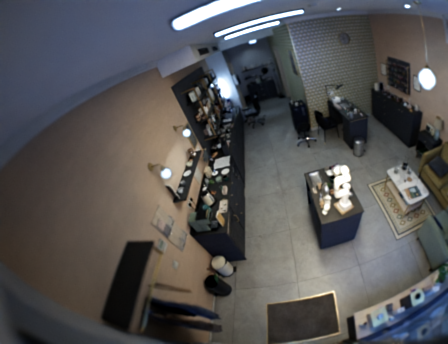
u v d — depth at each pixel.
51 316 0.228
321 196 1.983
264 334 1.590
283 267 2.301
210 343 1.500
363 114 3.119
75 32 0.290
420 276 1.124
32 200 0.615
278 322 1.670
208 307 1.986
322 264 2.091
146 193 1.698
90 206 1.047
